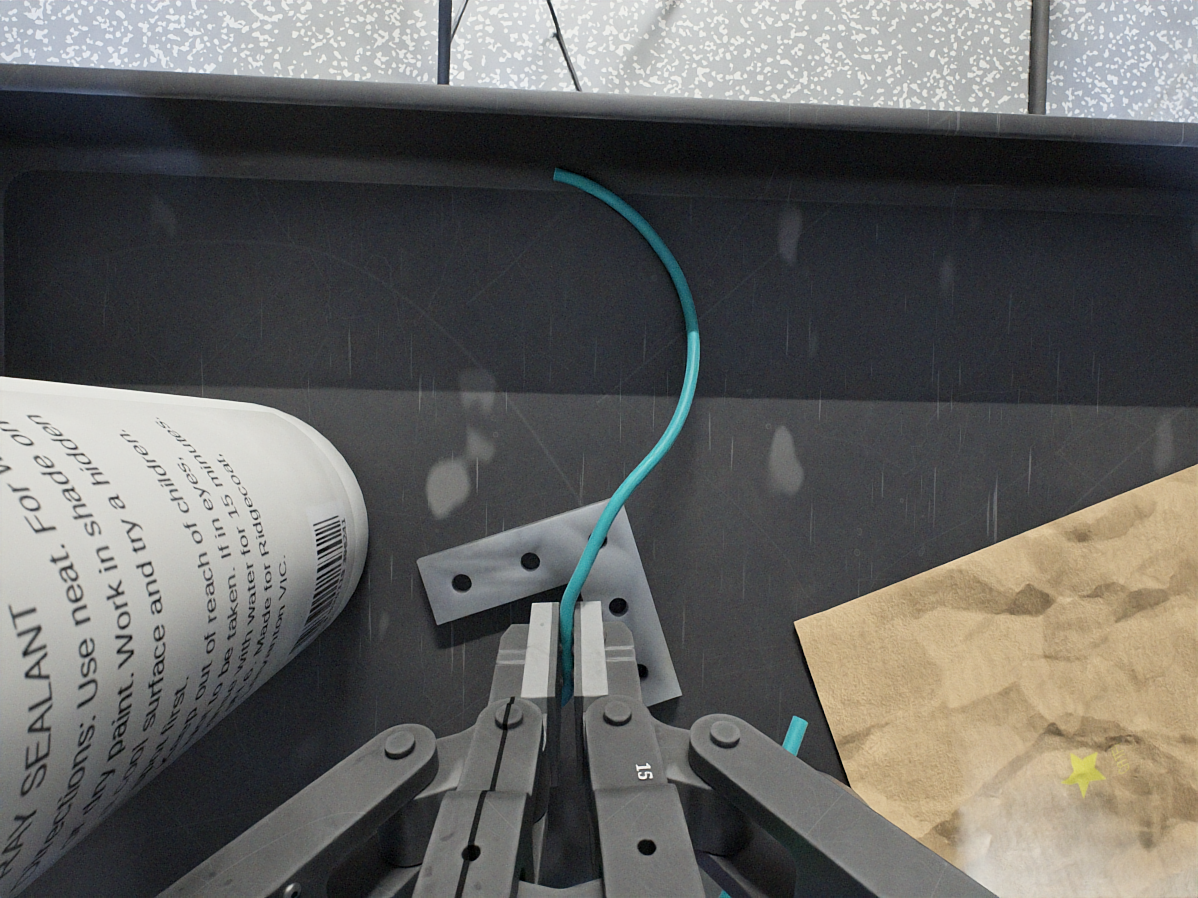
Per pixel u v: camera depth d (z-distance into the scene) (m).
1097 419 0.186
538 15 1.023
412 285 0.173
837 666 0.182
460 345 0.174
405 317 0.173
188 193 0.169
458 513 0.176
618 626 0.147
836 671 0.182
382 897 0.100
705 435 0.179
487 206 0.174
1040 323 0.184
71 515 0.071
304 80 0.141
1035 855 0.187
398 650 0.176
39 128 0.156
